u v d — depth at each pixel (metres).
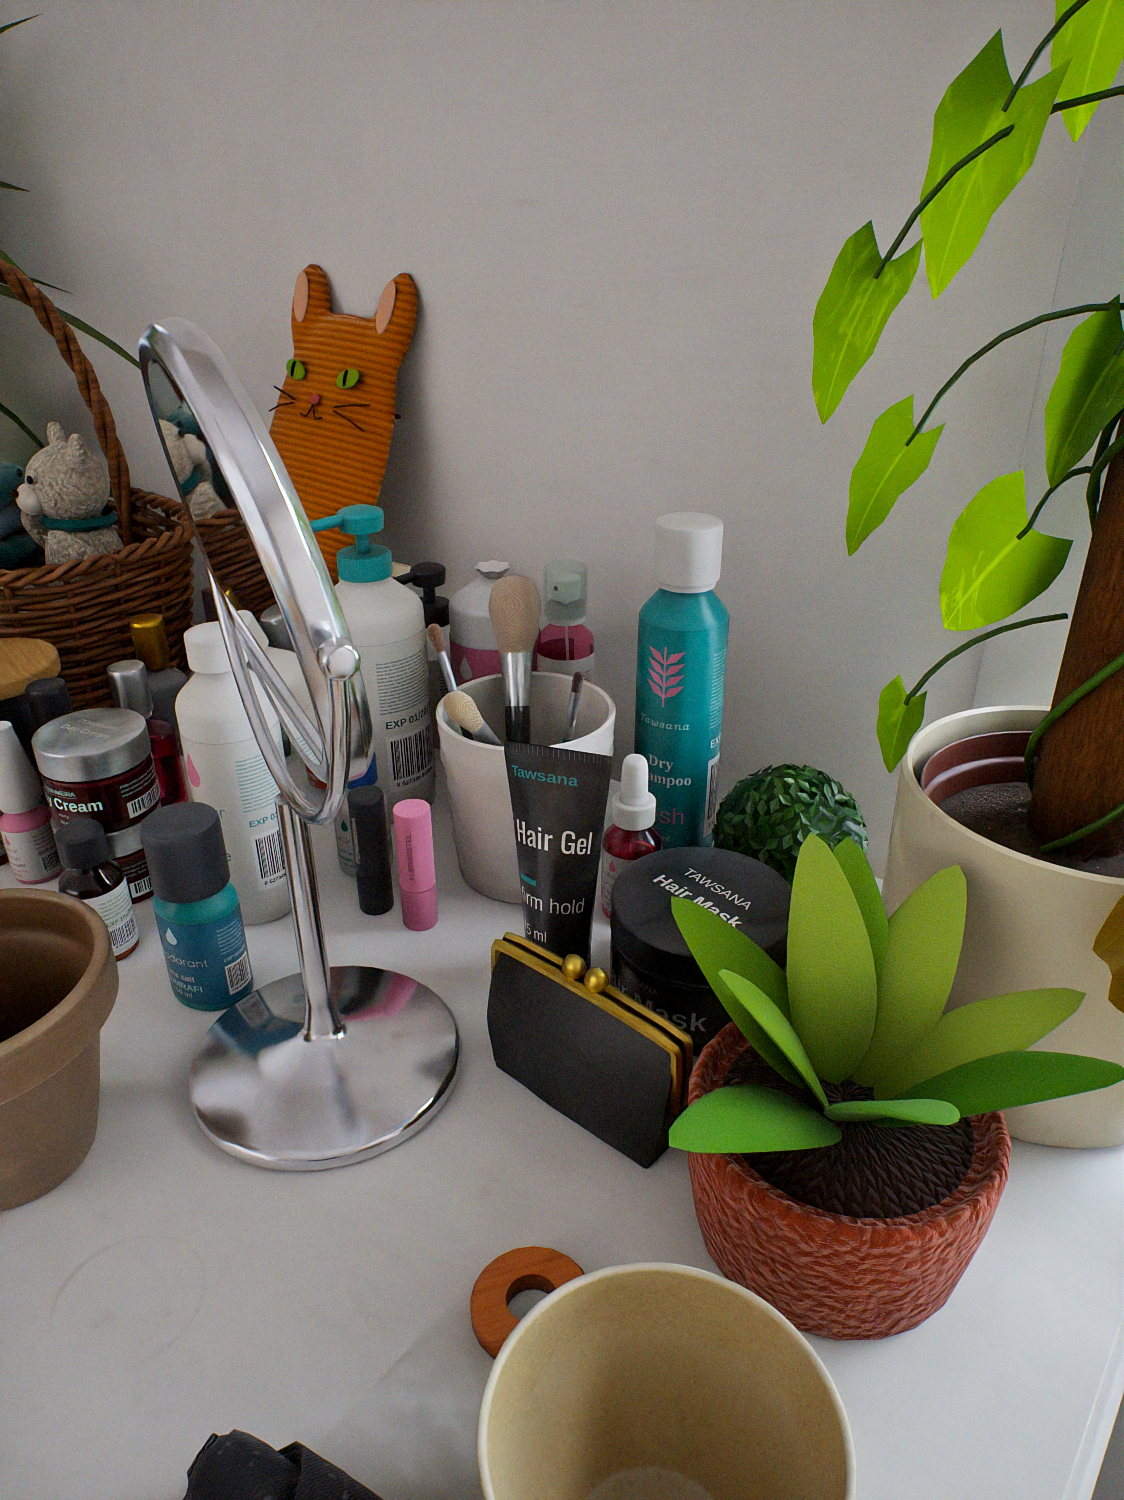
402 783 0.669
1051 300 0.539
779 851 0.553
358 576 0.618
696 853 0.540
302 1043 0.478
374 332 0.796
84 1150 0.443
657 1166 0.446
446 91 0.711
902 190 0.562
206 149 0.872
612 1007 0.431
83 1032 0.398
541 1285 0.394
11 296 0.977
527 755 0.494
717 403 0.675
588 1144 0.456
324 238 0.829
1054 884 0.393
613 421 0.728
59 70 0.949
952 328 0.572
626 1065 0.430
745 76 0.589
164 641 0.739
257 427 0.306
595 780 0.488
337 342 0.813
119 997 0.539
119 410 1.095
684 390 0.686
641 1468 0.336
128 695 0.660
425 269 0.779
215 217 0.896
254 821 0.559
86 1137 0.441
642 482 0.733
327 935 0.583
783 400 0.647
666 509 0.729
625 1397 0.336
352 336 0.807
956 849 0.419
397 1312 0.389
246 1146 0.444
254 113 0.825
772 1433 0.316
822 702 0.711
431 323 0.795
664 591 0.574
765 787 0.570
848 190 0.578
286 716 0.420
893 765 0.439
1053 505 0.556
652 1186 0.437
